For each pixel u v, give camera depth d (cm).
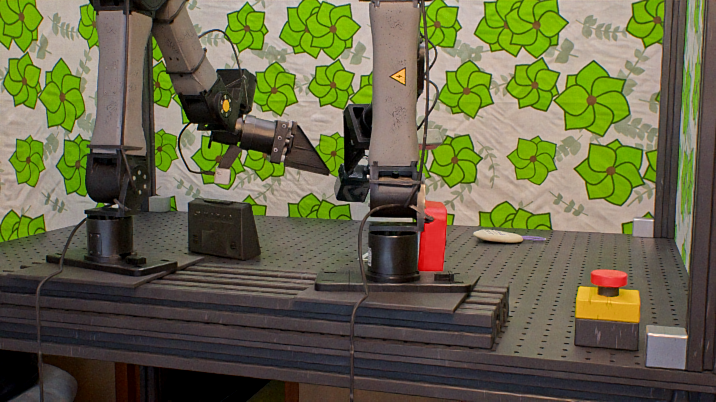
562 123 173.9
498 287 105.4
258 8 190.8
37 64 166.4
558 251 152.0
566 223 176.0
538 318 105.5
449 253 149.4
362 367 96.7
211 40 195.1
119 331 104.7
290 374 99.5
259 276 112.5
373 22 97.3
